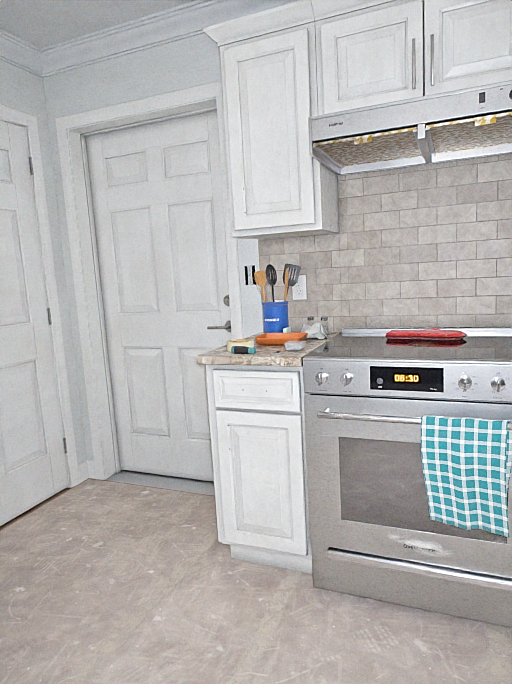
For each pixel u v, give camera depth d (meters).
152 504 2.614
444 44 1.641
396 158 2.017
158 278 2.748
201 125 2.499
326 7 1.758
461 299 2.036
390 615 1.690
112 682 1.477
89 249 2.831
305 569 1.952
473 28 1.596
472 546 1.524
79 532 2.368
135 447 3.011
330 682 1.432
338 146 1.757
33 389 2.640
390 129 1.624
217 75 2.294
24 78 2.569
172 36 2.331
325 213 1.962
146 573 2.010
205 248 2.606
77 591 1.919
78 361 2.912
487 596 1.543
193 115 2.507
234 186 2.004
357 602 1.765
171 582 1.941
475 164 1.936
